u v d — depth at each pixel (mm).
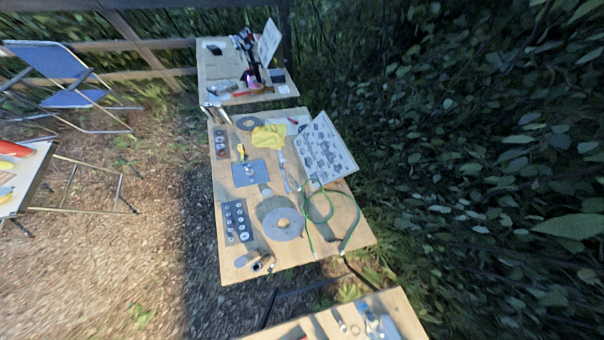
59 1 1322
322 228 787
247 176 896
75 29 1688
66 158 1117
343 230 787
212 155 967
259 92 1249
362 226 801
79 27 1921
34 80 1778
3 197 817
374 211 950
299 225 754
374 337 600
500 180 411
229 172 915
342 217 819
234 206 816
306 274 1295
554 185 557
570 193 540
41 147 1003
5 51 1519
